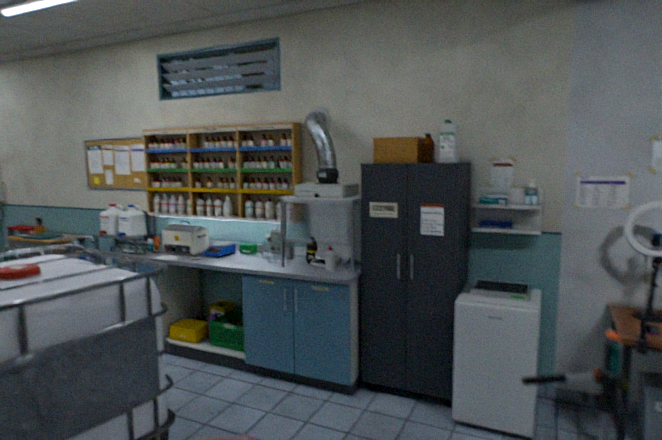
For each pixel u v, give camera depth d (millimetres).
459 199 3016
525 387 2795
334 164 3537
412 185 3109
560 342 3257
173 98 4486
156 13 4005
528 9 3084
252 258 3962
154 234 4784
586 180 3062
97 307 2163
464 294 3053
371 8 3537
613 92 2937
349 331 3306
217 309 4281
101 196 5089
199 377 3741
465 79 3309
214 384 3621
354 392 3470
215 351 3936
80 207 5261
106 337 2162
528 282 3298
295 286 3454
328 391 3490
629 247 3006
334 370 3399
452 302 3094
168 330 4257
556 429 2969
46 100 5282
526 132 3182
